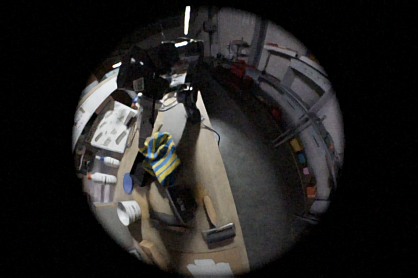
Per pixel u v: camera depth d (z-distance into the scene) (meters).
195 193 0.228
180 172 0.264
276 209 0.658
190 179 0.251
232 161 1.133
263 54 0.843
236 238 0.129
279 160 1.043
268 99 1.538
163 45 0.055
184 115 0.386
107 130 0.221
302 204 0.496
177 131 0.347
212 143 0.310
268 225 0.545
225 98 1.881
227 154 1.190
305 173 0.612
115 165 0.243
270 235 0.417
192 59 0.214
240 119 1.504
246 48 1.123
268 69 1.030
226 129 1.404
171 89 0.579
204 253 0.095
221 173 0.255
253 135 1.314
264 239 0.406
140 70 0.053
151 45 3.464
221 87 2.230
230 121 1.488
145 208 0.185
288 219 0.467
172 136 0.336
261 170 1.018
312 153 0.615
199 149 0.302
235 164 1.108
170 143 0.292
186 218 0.136
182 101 0.271
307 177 0.591
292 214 0.488
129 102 1.398
